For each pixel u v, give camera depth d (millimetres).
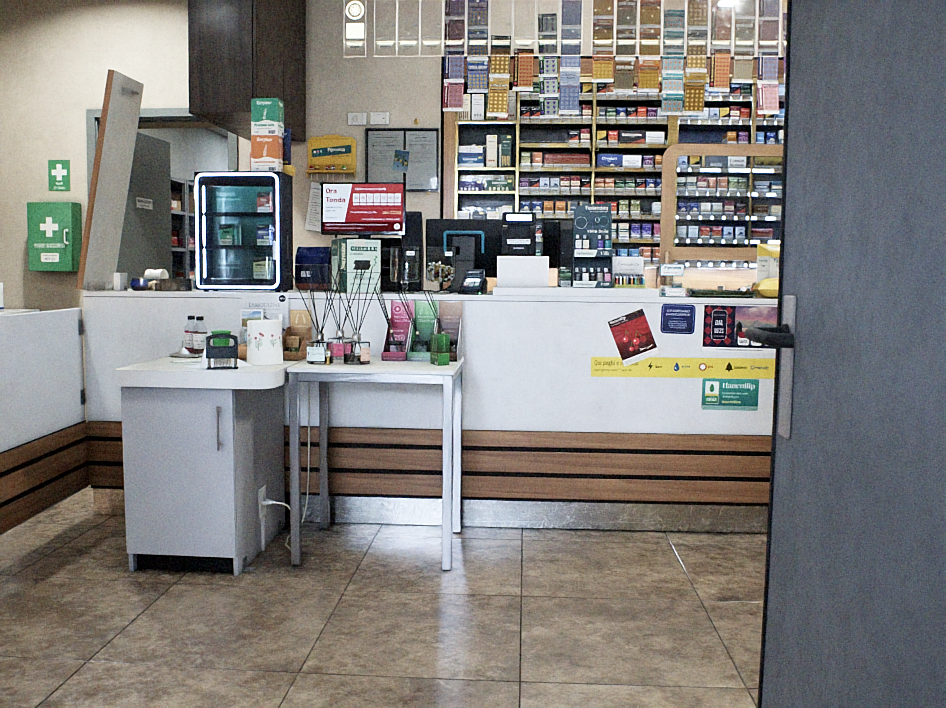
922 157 813
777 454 1277
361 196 4037
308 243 5405
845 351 1010
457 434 3630
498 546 3504
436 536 3628
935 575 773
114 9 5343
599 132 5268
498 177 5465
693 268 5648
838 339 1033
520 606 2881
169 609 2802
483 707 2197
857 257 976
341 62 5289
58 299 5537
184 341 3746
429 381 3144
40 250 5373
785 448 1238
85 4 5351
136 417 3076
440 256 4093
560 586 3061
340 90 5305
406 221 4071
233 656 2468
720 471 3643
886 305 894
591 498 3687
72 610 2773
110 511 3867
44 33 5383
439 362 3281
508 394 3681
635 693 2276
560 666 2433
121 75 3727
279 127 3747
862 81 963
